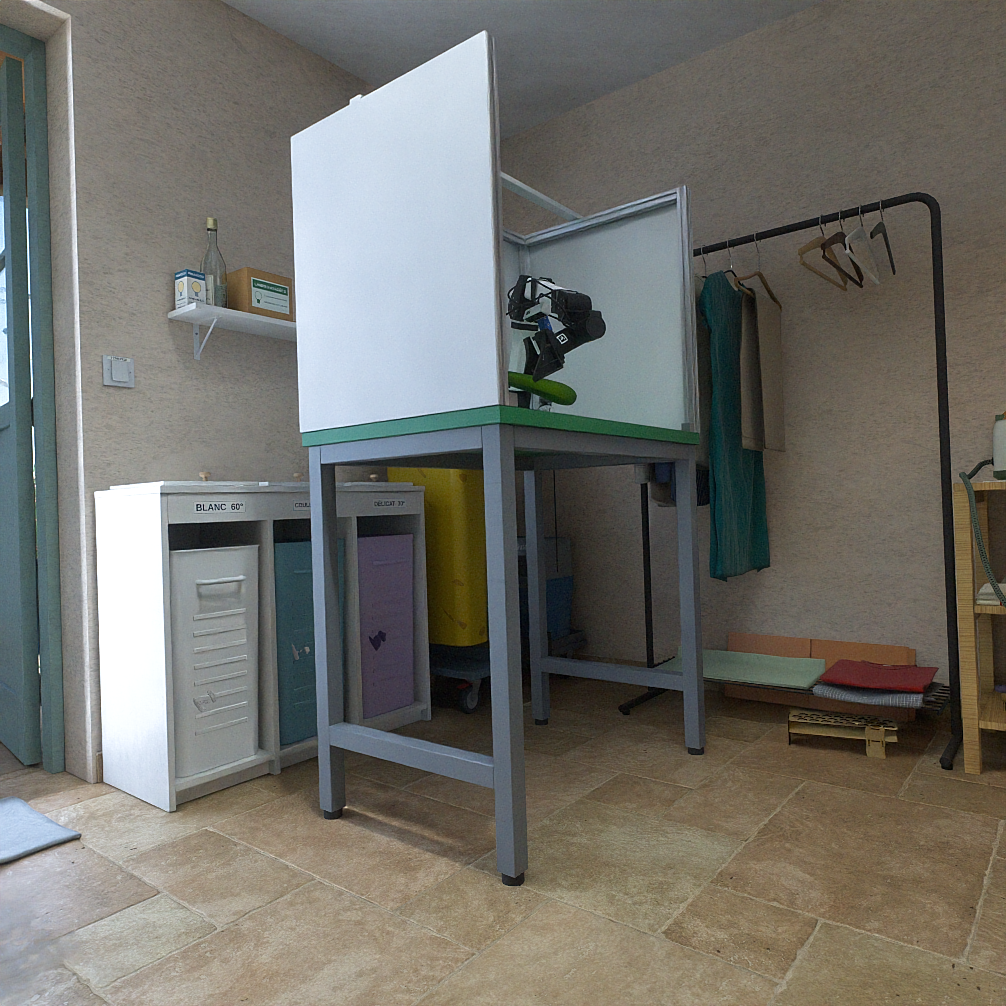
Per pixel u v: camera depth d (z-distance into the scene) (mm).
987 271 2219
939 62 2290
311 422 1720
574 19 2551
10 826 1724
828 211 2498
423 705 2483
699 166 2783
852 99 2447
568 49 2719
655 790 1834
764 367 2328
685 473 2084
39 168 2122
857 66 2436
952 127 2270
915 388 2343
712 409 2281
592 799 1792
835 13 2476
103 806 1854
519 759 1410
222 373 2359
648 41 2687
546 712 2417
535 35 2631
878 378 2409
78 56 2048
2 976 1170
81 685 2050
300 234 1736
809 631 2556
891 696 2007
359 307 1612
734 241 2424
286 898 1380
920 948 1165
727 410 2369
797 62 2555
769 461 2634
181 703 1851
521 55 2745
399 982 1123
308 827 1689
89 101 2067
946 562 2061
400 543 2441
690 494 2076
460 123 1425
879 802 1718
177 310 2184
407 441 1548
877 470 2415
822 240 2238
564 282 2389
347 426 1655
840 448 2485
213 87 2367
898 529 2378
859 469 2449
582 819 1681
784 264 2592
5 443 2326
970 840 1517
